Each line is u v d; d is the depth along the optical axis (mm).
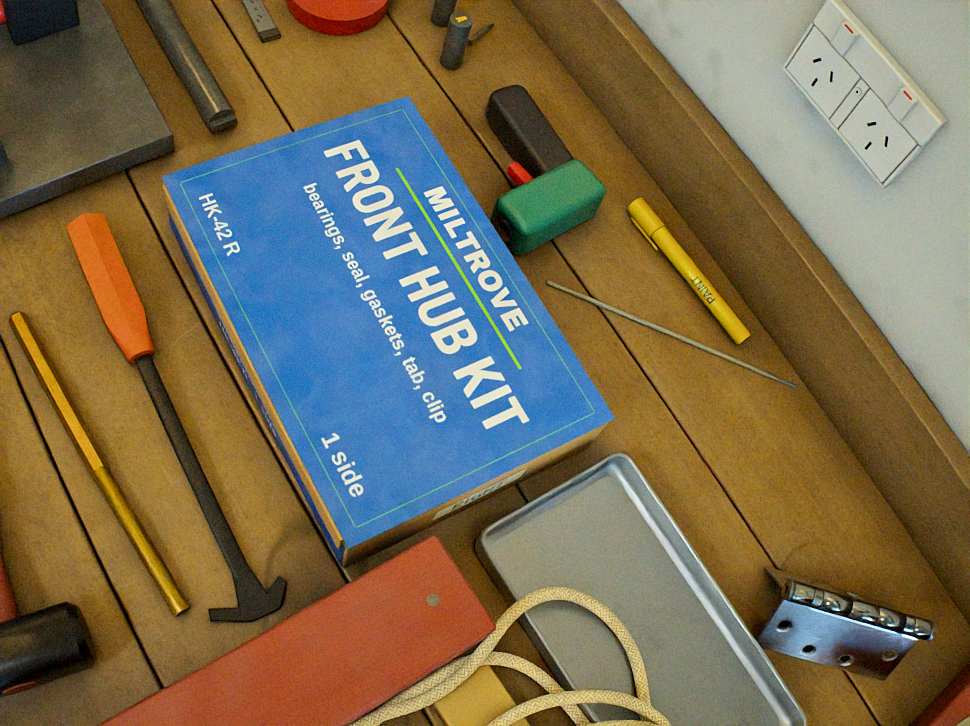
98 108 720
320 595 626
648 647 650
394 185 703
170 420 642
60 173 689
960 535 680
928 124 577
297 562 633
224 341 690
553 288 764
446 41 816
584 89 860
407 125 730
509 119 789
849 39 597
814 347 743
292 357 629
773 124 710
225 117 755
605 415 656
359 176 701
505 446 632
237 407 671
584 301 765
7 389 641
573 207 754
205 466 648
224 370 681
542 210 744
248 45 812
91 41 747
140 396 660
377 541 612
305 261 662
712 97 755
